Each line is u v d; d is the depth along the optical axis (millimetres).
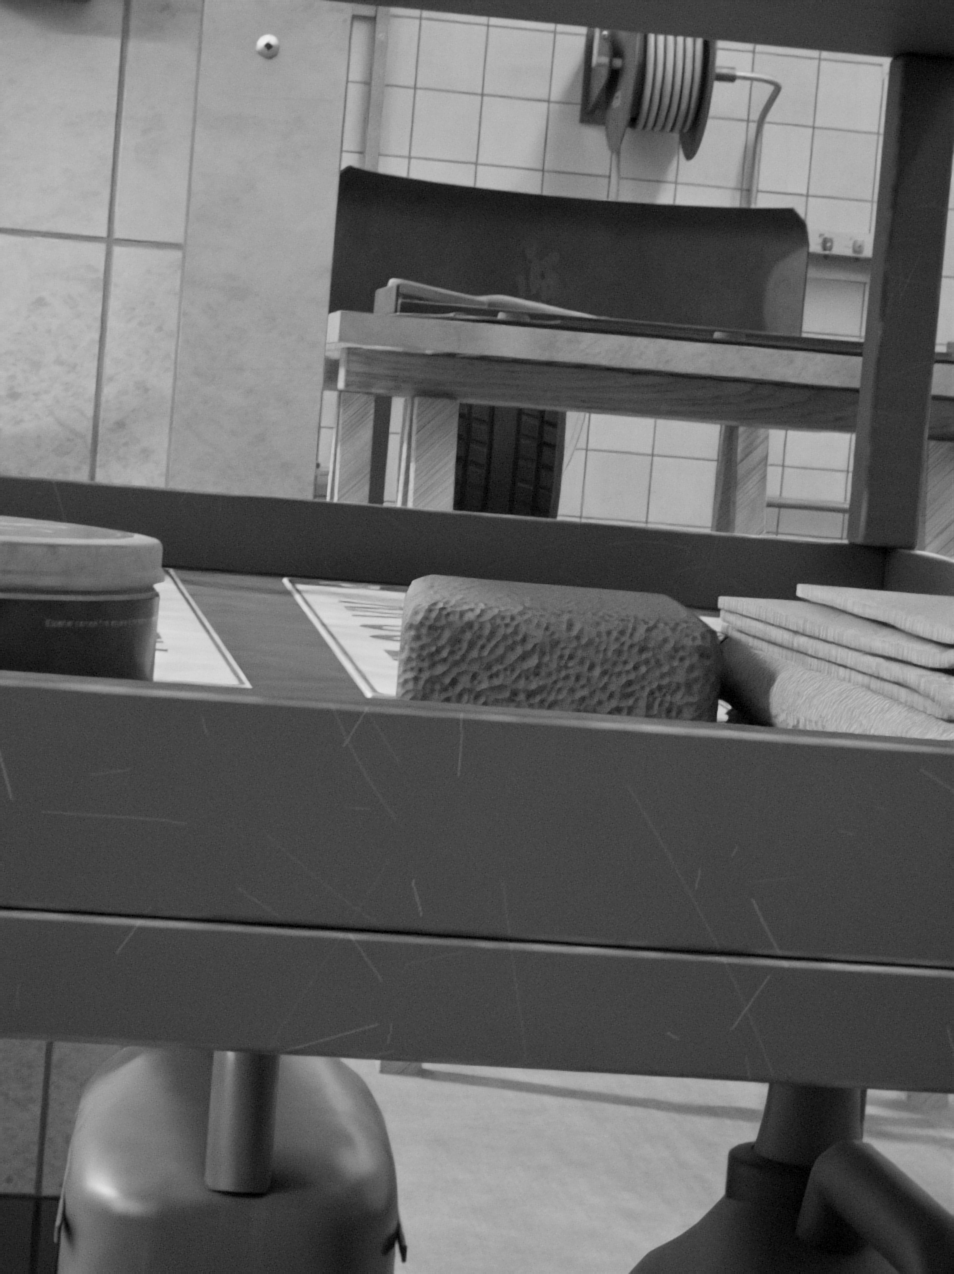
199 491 1417
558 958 495
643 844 495
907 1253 950
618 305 4603
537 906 494
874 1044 502
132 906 486
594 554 1441
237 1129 1181
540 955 494
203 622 1077
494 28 6979
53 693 482
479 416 4819
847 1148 1042
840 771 498
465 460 4823
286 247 1916
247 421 1921
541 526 1437
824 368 3160
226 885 487
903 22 1325
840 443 7148
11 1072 2010
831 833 499
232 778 486
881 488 1437
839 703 639
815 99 7082
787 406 3377
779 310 4466
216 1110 1185
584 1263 2548
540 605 693
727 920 498
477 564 1435
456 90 6979
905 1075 503
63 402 1982
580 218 4595
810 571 1454
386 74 6958
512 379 3338
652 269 4588
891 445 1436
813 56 7072
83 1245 1187
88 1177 1193
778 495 7139
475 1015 494
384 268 4488
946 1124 3190
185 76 1976
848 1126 1093
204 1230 1177
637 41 6592
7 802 482
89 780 484
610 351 3132
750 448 4370
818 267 7106
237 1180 1179
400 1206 2678
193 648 967
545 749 492
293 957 490
